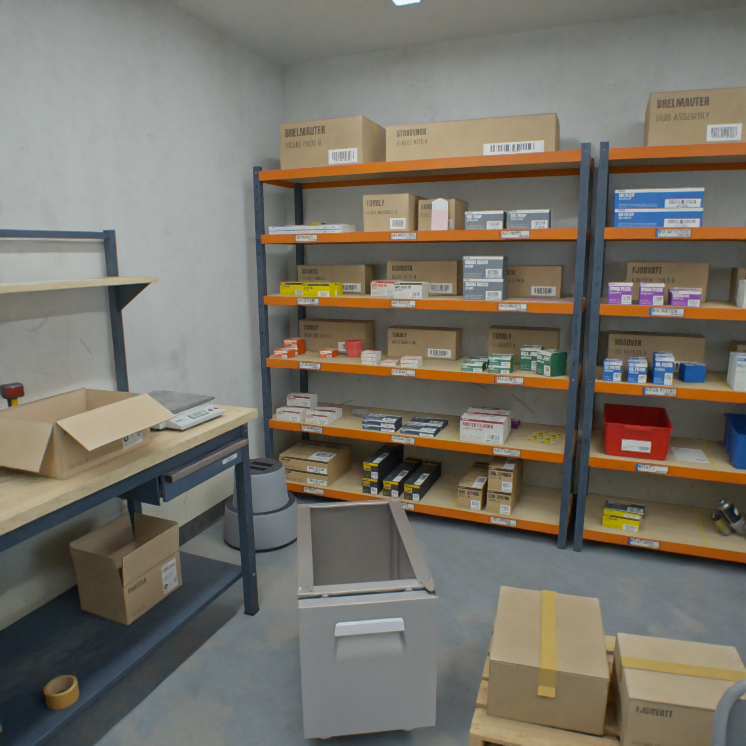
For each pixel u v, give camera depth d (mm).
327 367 3303
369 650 1647
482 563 2851
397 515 2128
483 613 2445
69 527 2383
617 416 3160
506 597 2006
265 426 3546
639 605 2473
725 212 2852
